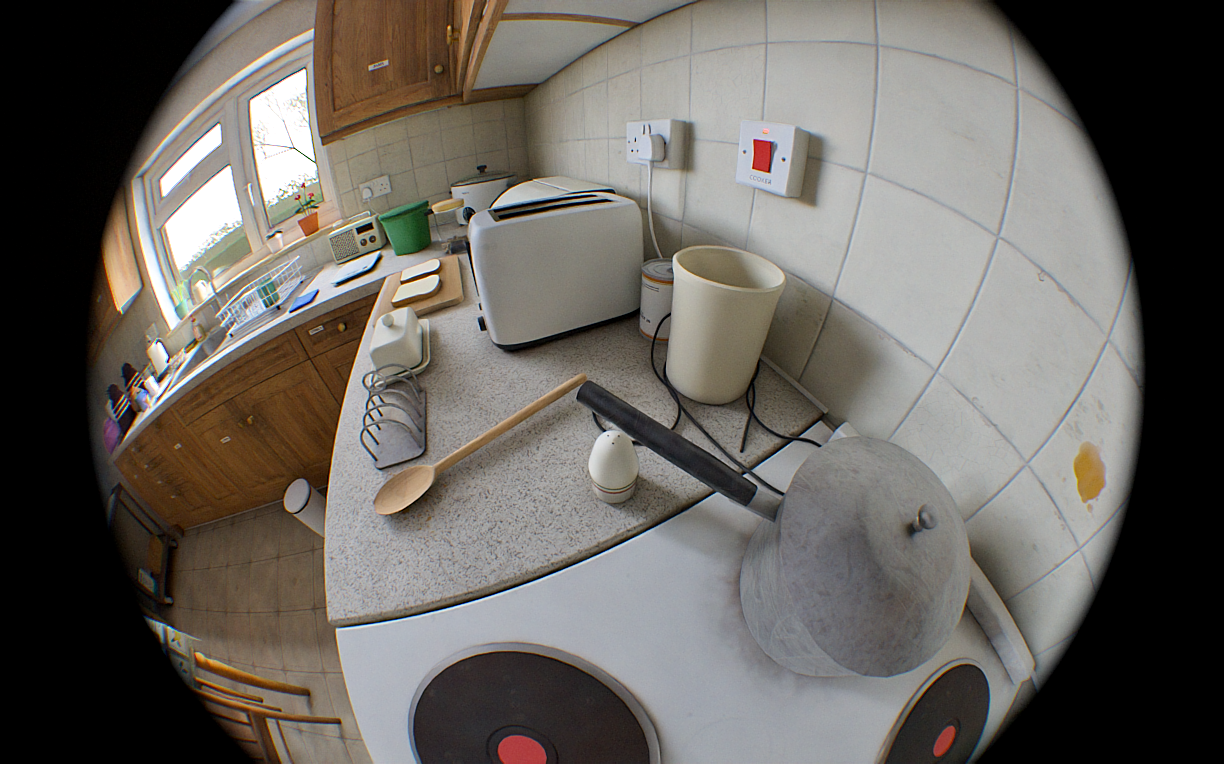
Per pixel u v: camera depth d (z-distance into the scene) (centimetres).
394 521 25.1
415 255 88.6
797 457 30.7
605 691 14.8
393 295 61.5
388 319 40.8
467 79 56.0
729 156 36.1
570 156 83.0
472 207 103.0
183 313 53.2
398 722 9.9
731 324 29.6
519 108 108.2
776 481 28.7
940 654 9.9
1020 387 11.6
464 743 9.9
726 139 35.1
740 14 20.8
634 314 52.2
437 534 24.8
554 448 33.1
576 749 10.9
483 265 37.1
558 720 12.7
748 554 20.7
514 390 39.9
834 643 9.5
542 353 45.8
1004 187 8.3
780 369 42.0
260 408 71.7
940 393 20.6
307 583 73.6
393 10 38.0
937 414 21.2
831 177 24.8
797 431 34.1
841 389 33.0
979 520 15.6
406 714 10.8
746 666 15.8
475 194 99.4
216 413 56.9
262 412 72.8
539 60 55.0
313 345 76.4
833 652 9.2
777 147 26.6
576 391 39.7
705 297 28.9
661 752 10.9
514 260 37.3
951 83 7.4
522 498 28.5
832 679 13.0
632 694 15.0
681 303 32.1
